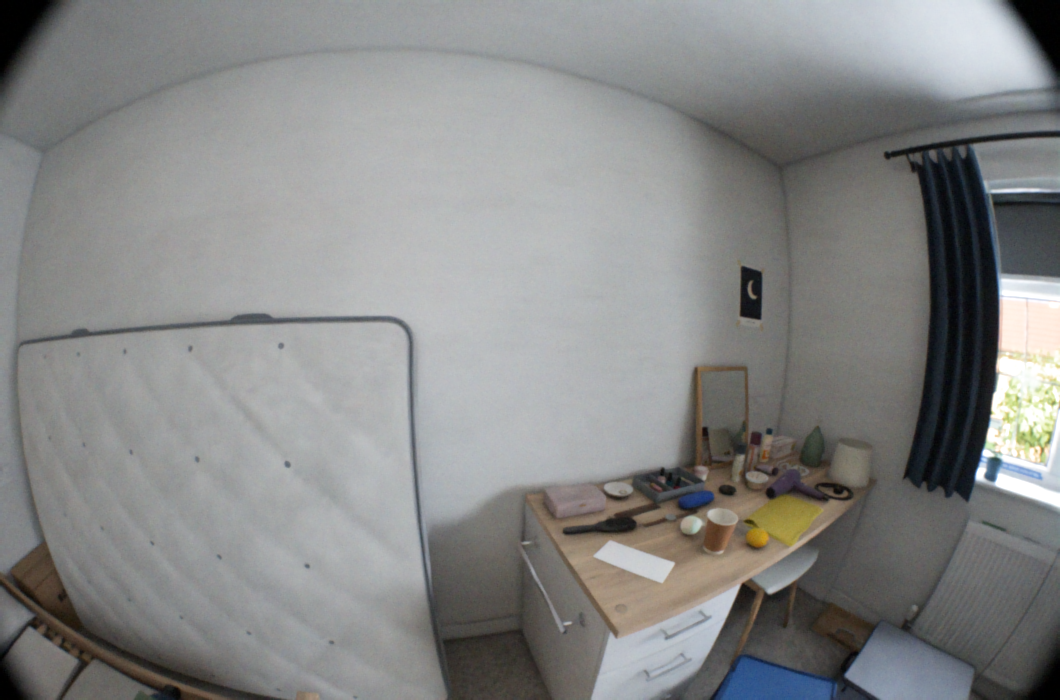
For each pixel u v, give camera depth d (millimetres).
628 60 898
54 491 330
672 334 1284
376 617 751
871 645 528
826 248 1253
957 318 575
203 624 552
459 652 1095
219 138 679
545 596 771
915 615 566
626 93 1095
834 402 1268
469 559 1153
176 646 490
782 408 1591
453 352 1045
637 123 1126
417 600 785
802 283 1431
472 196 994
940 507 634
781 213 1445
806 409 1435
